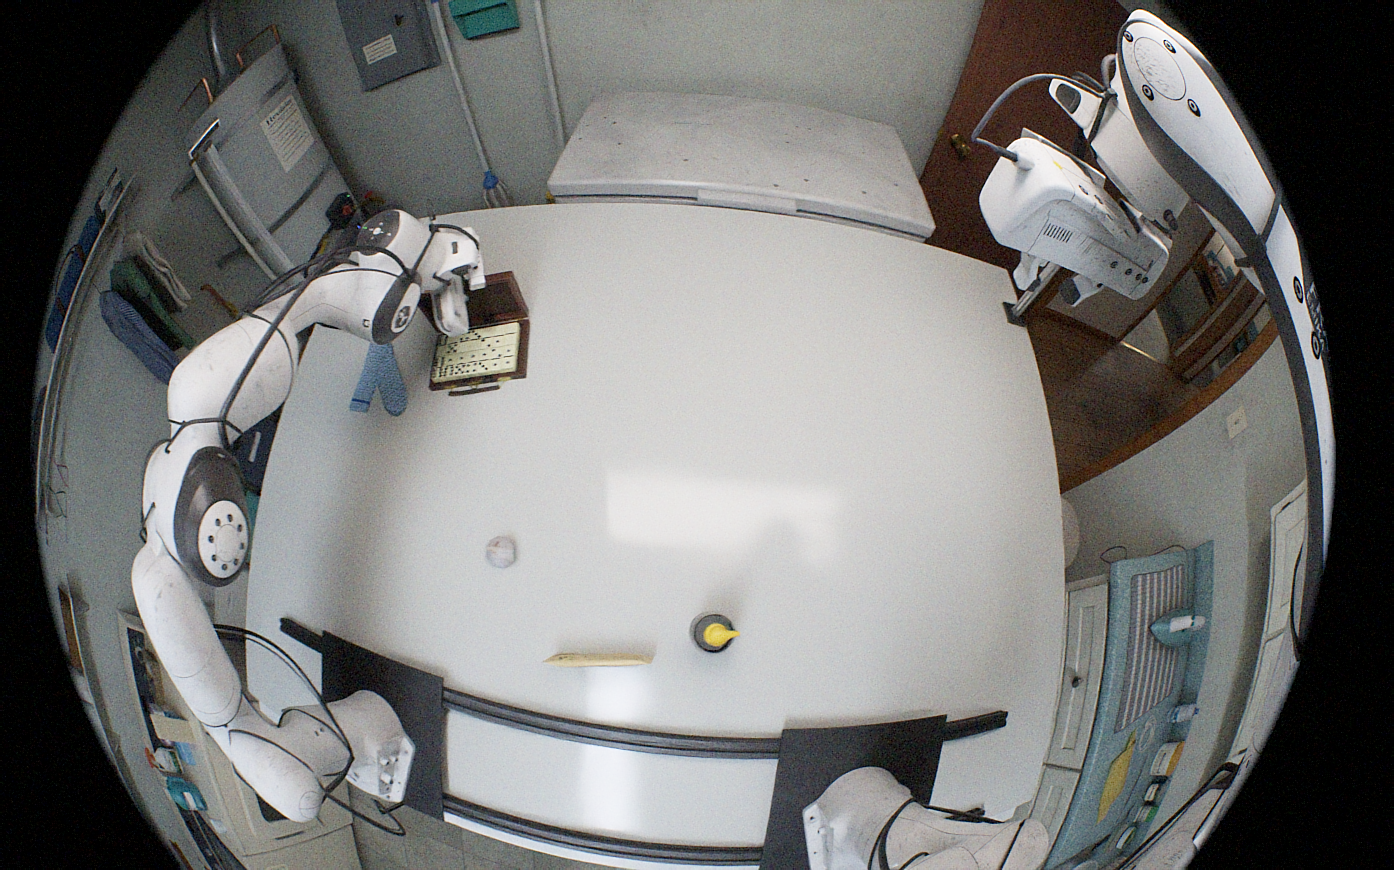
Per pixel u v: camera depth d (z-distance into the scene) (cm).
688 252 93.1
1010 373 84.6
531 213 98.6
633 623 68.7
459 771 58.2
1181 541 71.9
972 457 77.9
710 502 75.3
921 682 64.2
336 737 41.0
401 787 52.0
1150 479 94.0
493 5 83.1
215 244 96.1
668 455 78.0
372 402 81.7
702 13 95.6
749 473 76.9
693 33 103.8
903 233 105.6
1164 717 45.7
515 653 66.5
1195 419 69.0
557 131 139.0
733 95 127.6
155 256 41.5
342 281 47.4
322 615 66.2
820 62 107.9
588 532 73.5
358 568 70.0
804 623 68.5
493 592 69.8
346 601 67.7
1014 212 19.4
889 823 35.3
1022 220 19.5
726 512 74.7
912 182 105.4
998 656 64.6
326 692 57.6
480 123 138.4
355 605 67.6
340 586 68.6
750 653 67.1
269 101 62.8
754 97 127.3
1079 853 35.2
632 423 79.9
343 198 127.4
